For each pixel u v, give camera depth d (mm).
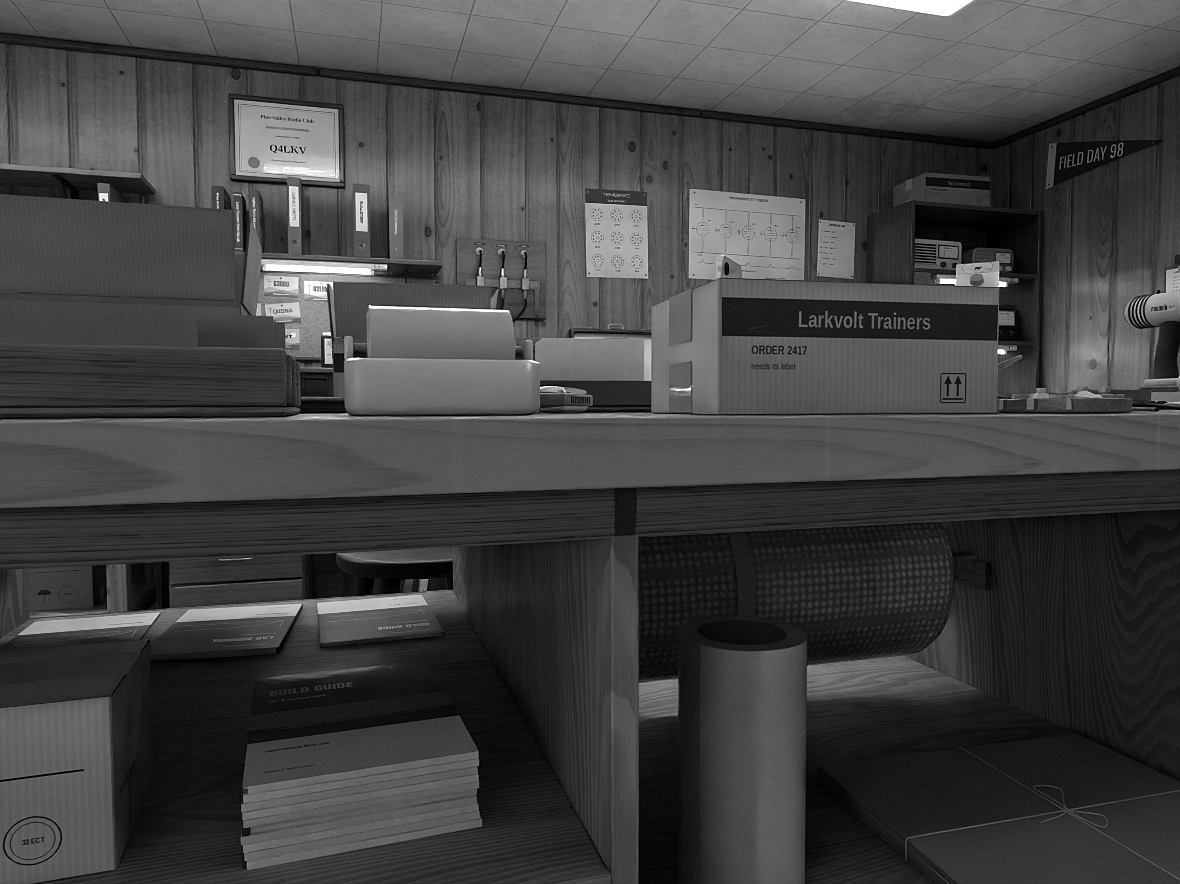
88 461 358
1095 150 3699
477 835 536
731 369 499
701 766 698
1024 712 1193
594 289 3690
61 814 485
